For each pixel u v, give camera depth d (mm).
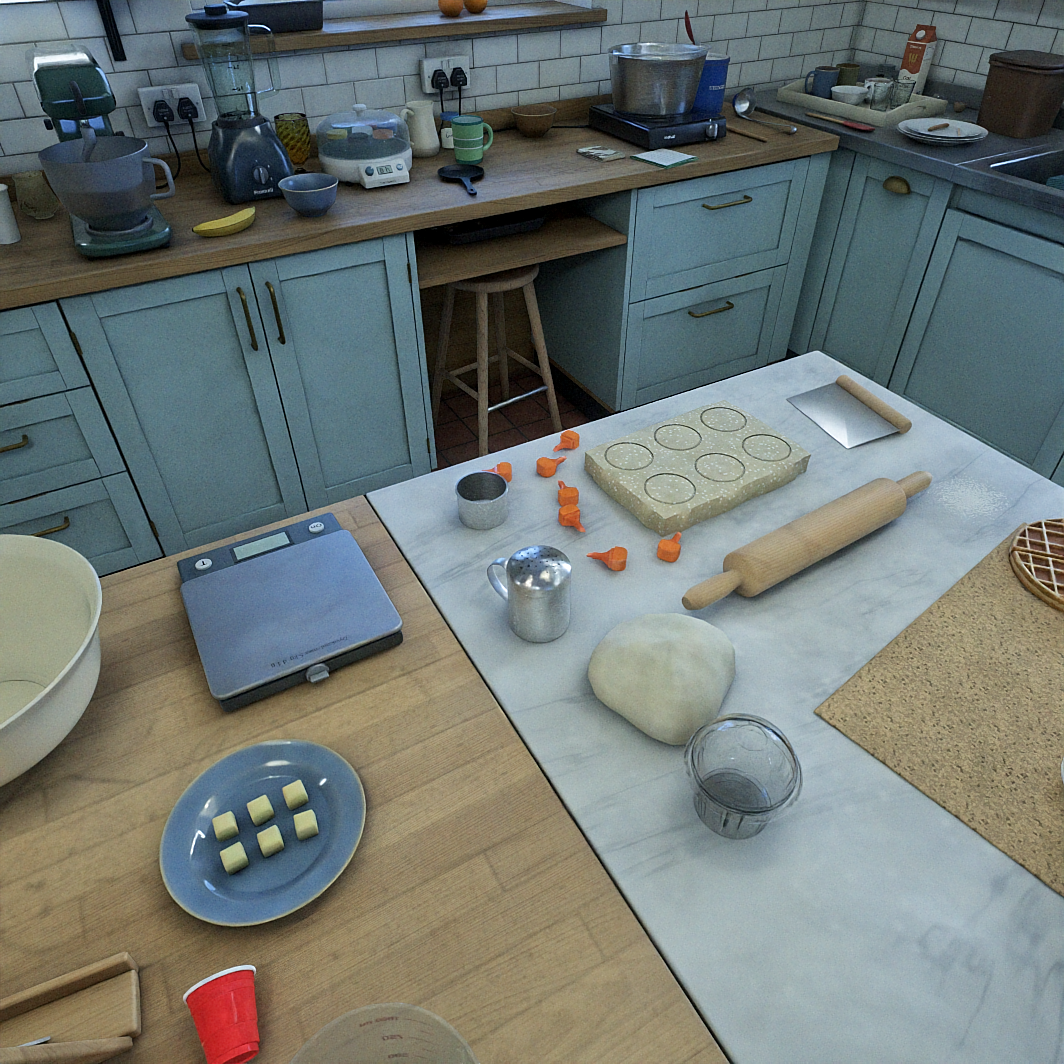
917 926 619
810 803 700
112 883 648
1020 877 648
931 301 2418
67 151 1696
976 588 903
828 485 1059
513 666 822
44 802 705
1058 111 2389
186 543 2129
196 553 960
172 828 666
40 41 1851
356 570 892
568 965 598
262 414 2022
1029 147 2319
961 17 2636
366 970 596
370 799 705
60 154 1685
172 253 1711
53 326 1668
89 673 705
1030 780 714
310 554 913
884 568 934
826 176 2608
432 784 717
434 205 1946
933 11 2709
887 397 1234
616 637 778
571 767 729
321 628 824
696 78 2306
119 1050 531
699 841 673
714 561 945
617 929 618
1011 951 604
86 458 1869
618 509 1022
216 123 1934
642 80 2268
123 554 2054
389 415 2224
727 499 1000
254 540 949
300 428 2099
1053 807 693
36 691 788
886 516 956
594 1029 565
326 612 842
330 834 671
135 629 865
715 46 2726
